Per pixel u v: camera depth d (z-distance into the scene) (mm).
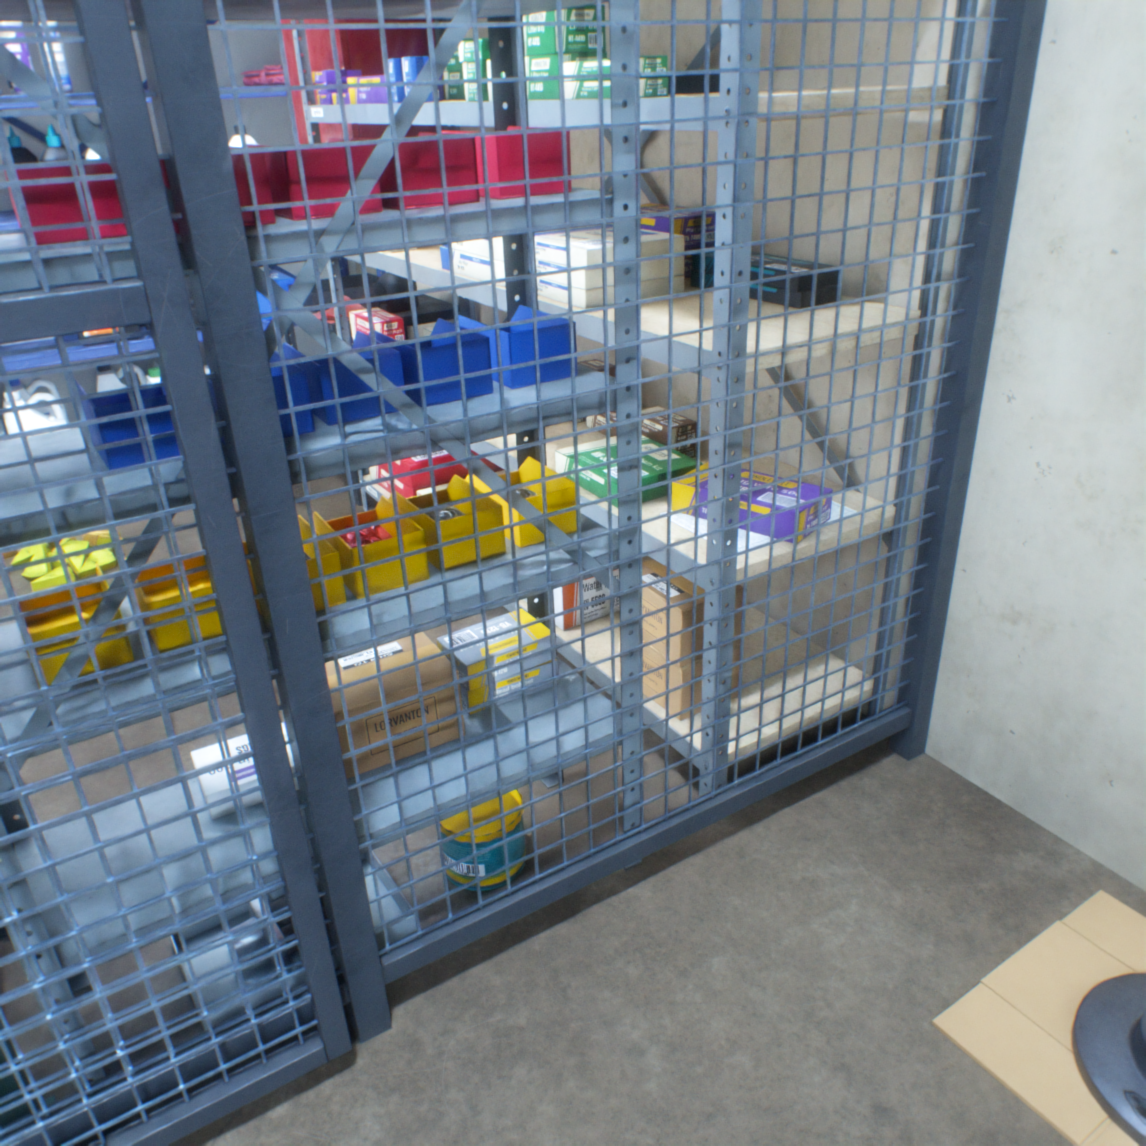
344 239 1023
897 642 1773
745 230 1330
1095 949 1475
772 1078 1316
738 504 1524
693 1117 1271
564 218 1150
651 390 2397
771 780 1697
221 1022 1397
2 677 1146
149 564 938
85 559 2836
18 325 796
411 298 1035
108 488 1022
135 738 2080
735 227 1226
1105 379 1408
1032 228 1440
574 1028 1398
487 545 1376
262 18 1150
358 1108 1301
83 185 796
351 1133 1270
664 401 2363
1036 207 1426
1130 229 1321
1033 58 1359
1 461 1114
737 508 1527
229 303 916
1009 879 1620
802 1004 1418
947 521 1671
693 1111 1278
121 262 921
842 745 1775
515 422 1221
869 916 1561
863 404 1818
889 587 1824
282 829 1124
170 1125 1203
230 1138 1270
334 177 1071
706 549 1575
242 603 992
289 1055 1281
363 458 1129
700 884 1638
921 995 1424
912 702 1852
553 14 1579
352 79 2353
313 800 1183
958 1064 1323
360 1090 1324
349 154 946
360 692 1440
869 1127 1249
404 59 2084
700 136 1998
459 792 1417
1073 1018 1370
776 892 1615
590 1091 1309
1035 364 1496
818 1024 1388
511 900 1463
